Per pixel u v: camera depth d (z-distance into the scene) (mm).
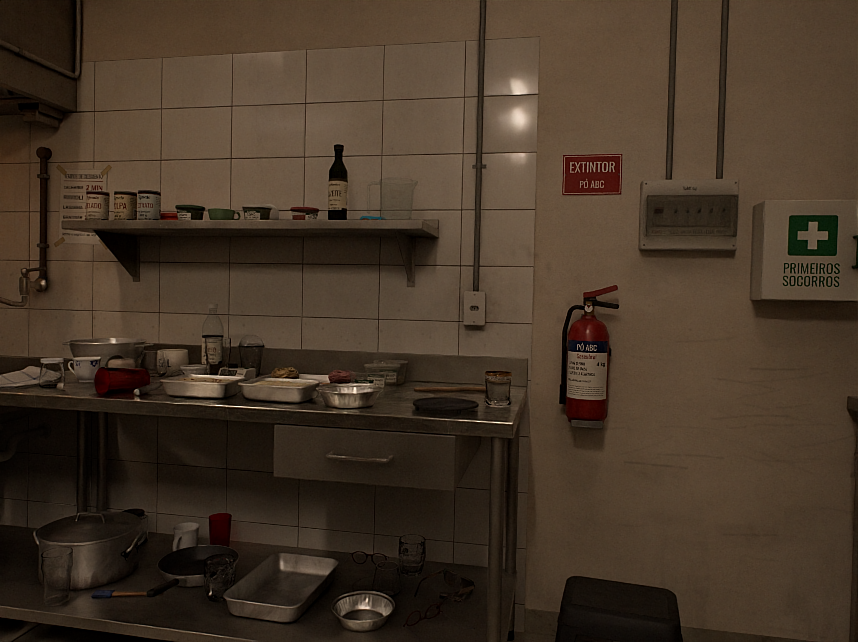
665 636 1835
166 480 2562
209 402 1781
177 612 1910
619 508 2231
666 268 2184
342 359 2385
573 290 2246
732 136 2135
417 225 2050
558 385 2263
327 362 2397
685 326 2176
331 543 2432
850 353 2080
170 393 1852
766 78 2111
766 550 2142
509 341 2285
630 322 2211
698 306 2167
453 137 2309
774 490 2133
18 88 2325
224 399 1838
